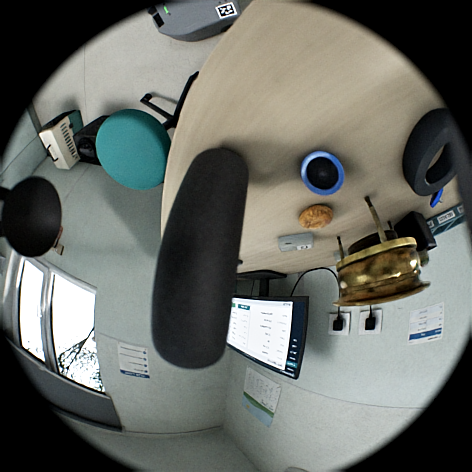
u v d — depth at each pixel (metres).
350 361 0.185
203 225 0.053
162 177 0.354
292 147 0.072
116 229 0.592
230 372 0.654
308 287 0.473
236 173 0.072
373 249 0.077
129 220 0.660
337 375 0.188
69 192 0.337
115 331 0.402
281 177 0.102
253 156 0.086
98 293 0.418
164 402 0.307
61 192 0.274
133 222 0.675
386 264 0.062
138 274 0.619
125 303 0.513
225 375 0.646
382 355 0.103
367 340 0.179
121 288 0.527
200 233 0.051
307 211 0.124
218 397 0.516
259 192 0.124
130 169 0.291
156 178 0.352
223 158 0.070
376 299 0.058
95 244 0.478
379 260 0.069
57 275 0.244
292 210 0.143
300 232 0.190
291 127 0.057
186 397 0.413
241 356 0.642
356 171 0.070
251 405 0.353
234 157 0.075
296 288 0.525
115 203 0.612
